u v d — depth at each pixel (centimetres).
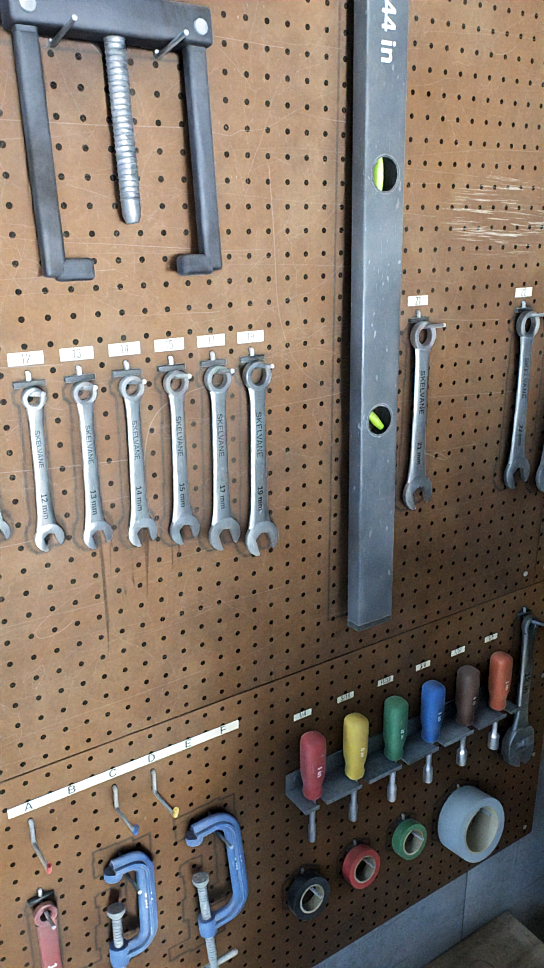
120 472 83.2
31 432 75.4
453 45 92.3
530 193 105.9
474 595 122.6
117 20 67.5
